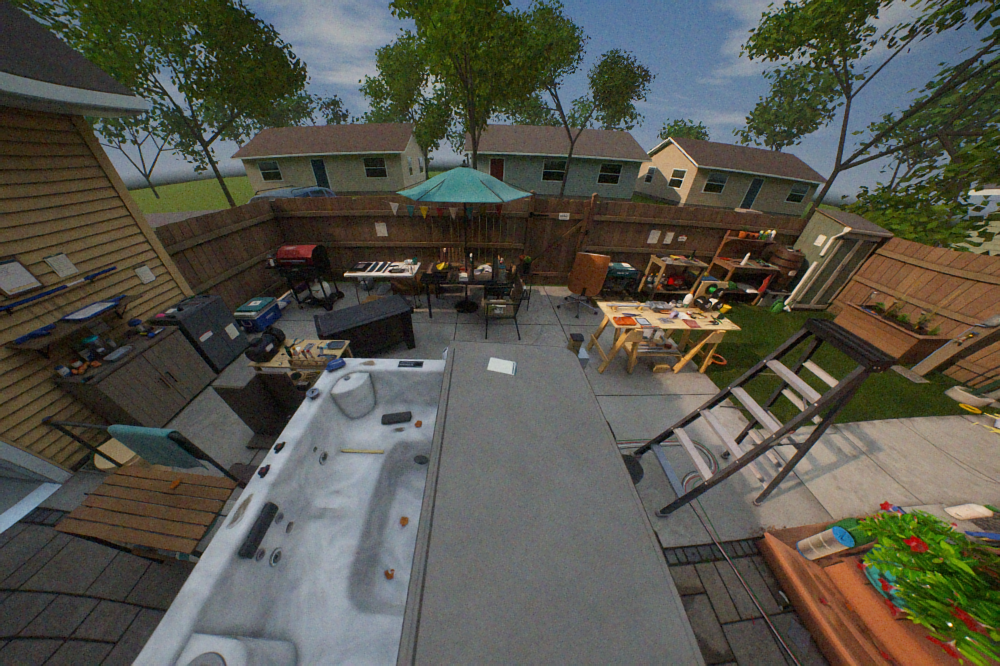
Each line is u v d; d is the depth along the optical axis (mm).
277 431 2387
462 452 1287
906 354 3296
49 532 1606
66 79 1667
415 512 1873
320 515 1548
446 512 1056
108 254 2267
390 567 1589
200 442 2360
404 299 3490
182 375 2651
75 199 1981
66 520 1120
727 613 1414
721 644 1298
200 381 2857
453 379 1704
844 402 1202
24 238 1706
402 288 4946
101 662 1157
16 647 1188
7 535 1571
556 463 1270
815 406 1183
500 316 3673
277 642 993
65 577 1417
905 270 3602
